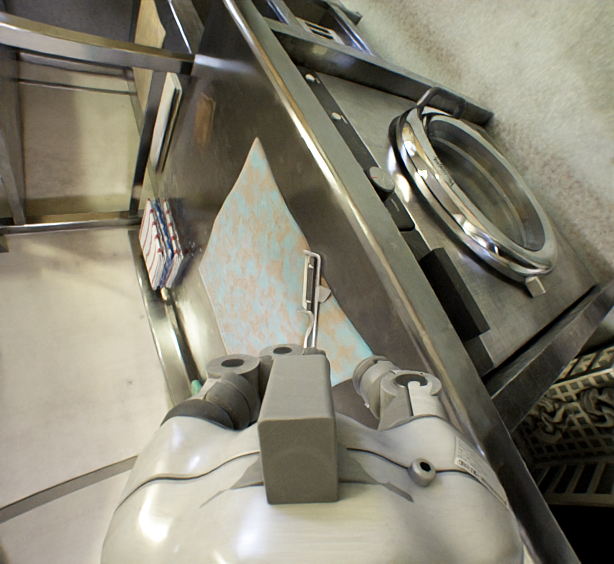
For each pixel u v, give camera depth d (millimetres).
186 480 78
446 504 70
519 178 760
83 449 606
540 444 1005
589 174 831
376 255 293
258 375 141
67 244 792
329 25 1291
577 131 837
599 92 786
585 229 858
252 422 150
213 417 105
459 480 75
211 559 54
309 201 350
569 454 938
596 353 826
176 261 713
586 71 800
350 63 632
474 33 1005
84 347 701
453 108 898
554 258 605
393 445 85
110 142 1011
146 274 837
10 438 559
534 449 1021
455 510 69
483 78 1012
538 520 225
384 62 693
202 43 511
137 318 794
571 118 843
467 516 68
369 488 66
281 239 396
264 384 141
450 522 67
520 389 336
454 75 1086
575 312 563
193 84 556
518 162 975
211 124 512
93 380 678
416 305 280
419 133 569
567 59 827
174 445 85
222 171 501
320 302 356
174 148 668
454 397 250
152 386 733
